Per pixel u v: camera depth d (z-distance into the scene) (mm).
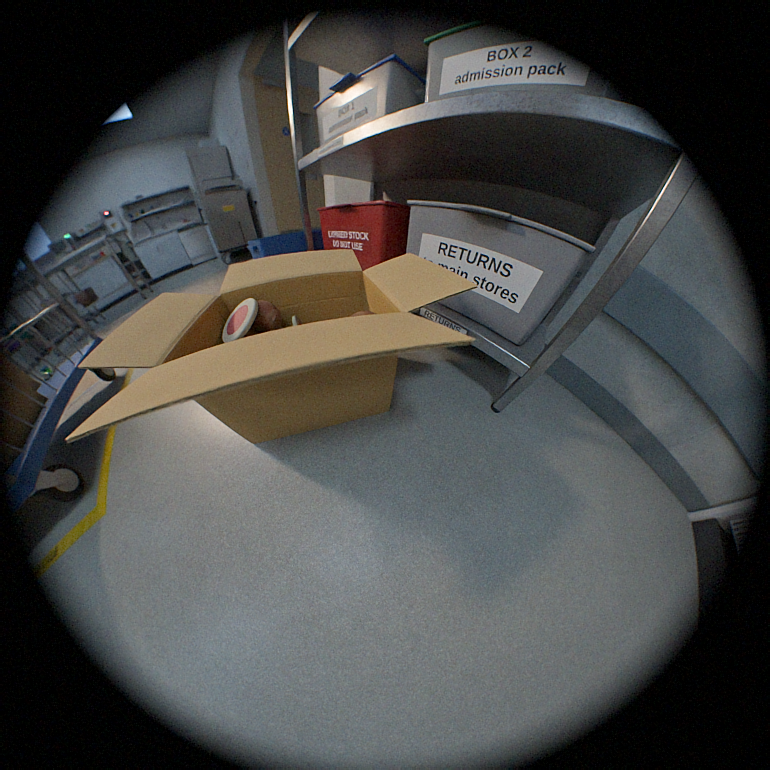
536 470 308
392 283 243
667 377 200
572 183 137
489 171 237
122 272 1229
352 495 271
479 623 148
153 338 129
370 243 423
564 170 117
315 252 321
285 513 240
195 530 189
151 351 120
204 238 2054
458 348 559
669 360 179
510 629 135
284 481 272
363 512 256
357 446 327
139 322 127
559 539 215
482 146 151
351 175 419
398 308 205
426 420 374
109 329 699
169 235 1536
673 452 212
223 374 74
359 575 197
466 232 250
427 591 185
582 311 163
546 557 199
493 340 321
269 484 265
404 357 501
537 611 144
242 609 138
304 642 127
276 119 624
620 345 293
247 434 272
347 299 358
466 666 108
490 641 128
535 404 431
